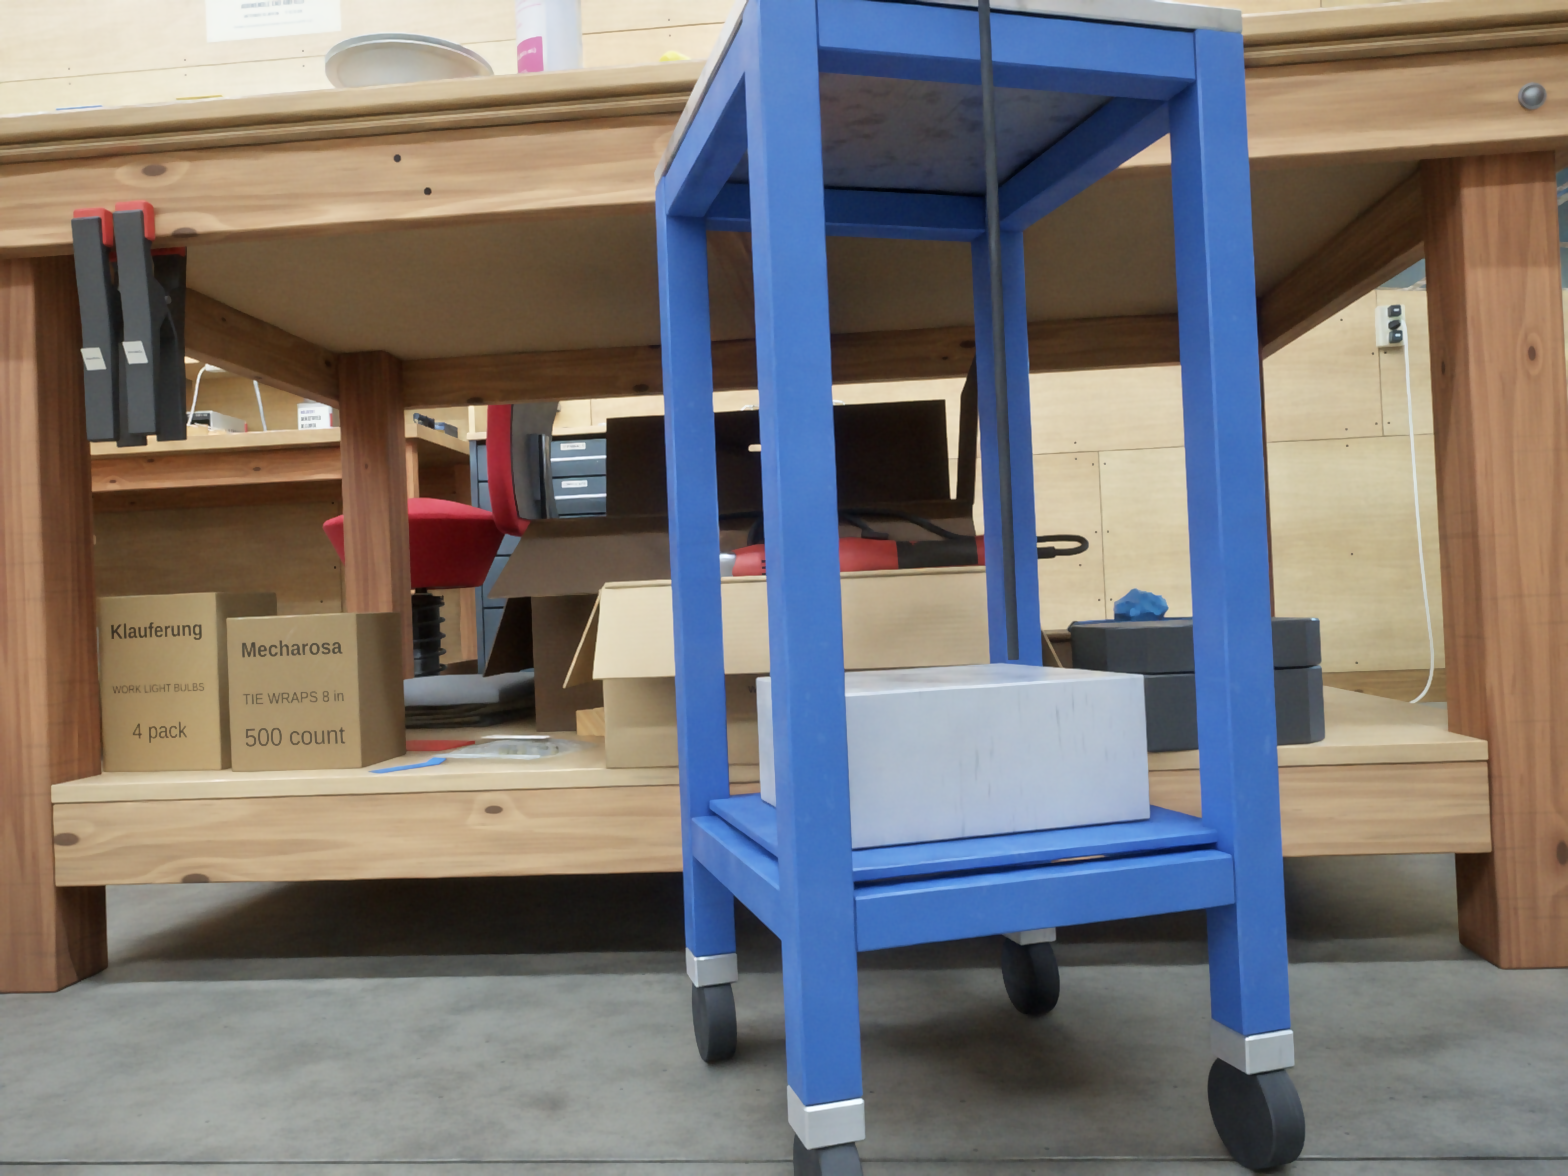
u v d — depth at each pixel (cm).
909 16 73.2
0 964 128.9
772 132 70.4
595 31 389.7
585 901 159.2
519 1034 109.8
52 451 131.5
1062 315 215.8
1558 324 116.2
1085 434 375.1
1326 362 369.2
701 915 100.3
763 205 70.7
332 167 122.8
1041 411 376.3
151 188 124.4
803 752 70.0
